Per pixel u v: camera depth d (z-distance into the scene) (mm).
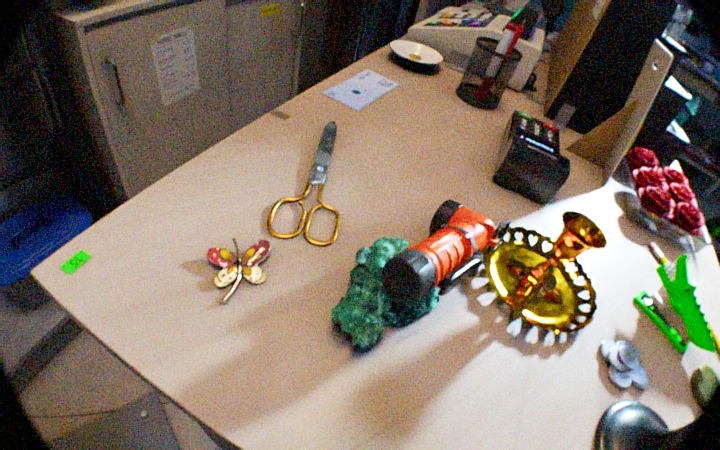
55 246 847
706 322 283
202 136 1198
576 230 292
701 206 2549
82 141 772
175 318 235
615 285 352
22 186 924
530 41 640
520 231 365
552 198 410
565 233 275
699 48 3564
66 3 668
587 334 299
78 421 822
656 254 402
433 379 244
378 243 276
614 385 266
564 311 312
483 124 544
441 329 274
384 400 227
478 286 313
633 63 505
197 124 1147
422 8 1810
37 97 606
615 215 448
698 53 3355
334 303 271
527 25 616
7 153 870
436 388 240
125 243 266
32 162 955
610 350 280
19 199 910
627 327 314
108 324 220
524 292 314
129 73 823
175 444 849
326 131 419
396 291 240
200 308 244
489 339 277
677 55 463
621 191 499
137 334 221
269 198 335
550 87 694
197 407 200
